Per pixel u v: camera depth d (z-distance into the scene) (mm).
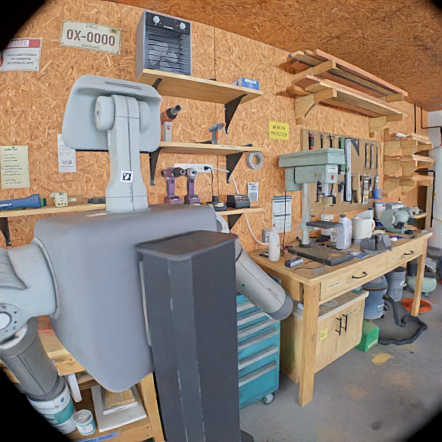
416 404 1319
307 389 1439
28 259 301
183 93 1370
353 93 1801
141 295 360
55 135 1122
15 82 990
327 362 1686
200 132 1534
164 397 340
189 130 1494
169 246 325
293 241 2069
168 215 405
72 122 406
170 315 302
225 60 1577
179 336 304
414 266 2796
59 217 364
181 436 333
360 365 1767
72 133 414
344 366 1774
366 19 1382
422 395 1382
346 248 1838
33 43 1001
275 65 1800
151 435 879
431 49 1639
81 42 1125
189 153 1505
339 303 1682
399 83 2413
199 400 321
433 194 2992
